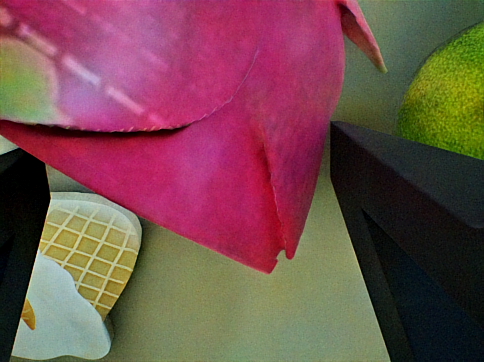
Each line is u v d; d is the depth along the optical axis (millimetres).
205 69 100
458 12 238
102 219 293
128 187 101
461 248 83
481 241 78
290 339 321
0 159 121
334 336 316
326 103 126
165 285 318
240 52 103
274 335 321
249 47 105
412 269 112
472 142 198
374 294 117
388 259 113
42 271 310
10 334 116
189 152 104
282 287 307
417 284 110
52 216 297
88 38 92
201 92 99
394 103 257
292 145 115
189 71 98
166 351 338
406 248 101
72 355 335
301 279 303
